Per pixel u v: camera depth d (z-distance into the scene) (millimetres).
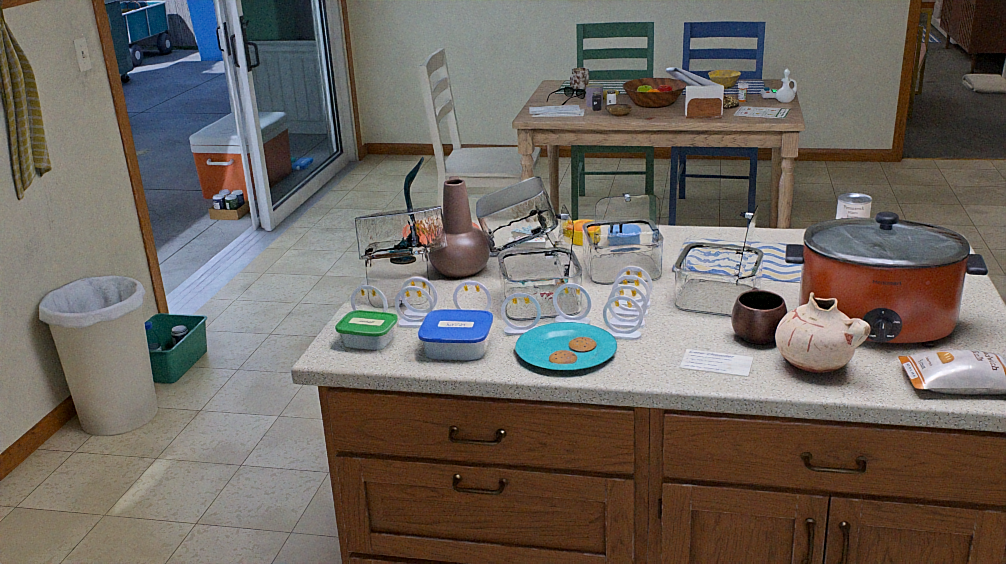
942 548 1840
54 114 3444
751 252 2143
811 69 5743
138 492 3144
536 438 1921
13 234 3267
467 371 1890
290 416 3521
